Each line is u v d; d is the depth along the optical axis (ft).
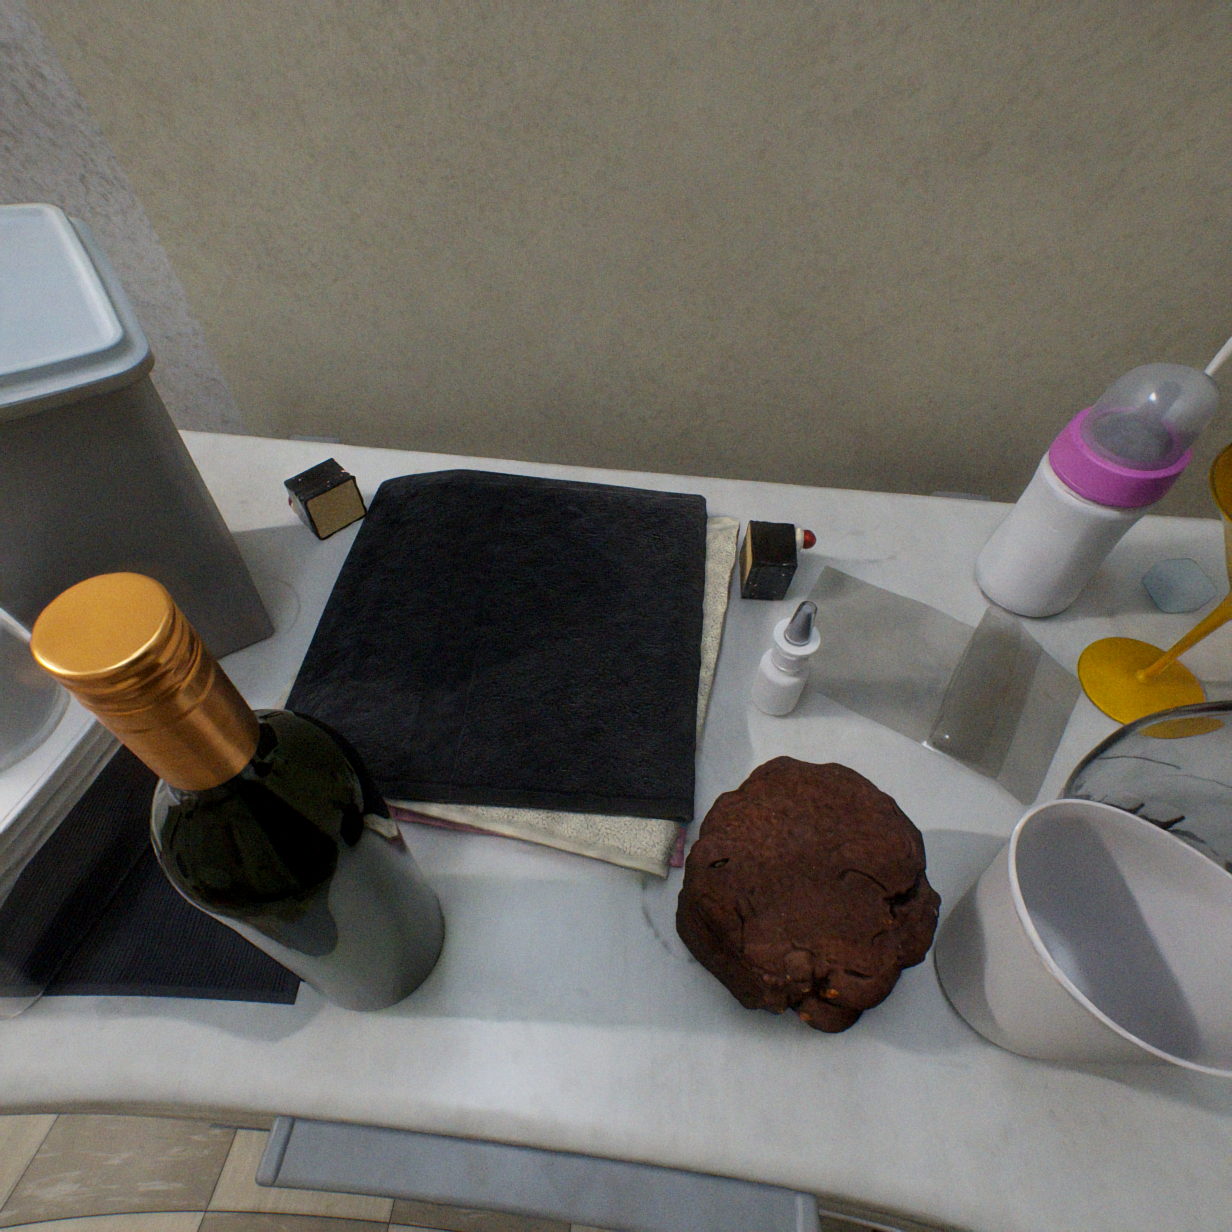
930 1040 1.379
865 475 2.462
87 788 1.282
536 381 2.315
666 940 1.468
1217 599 1.921
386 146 1.826
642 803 1.504
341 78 1.727
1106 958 1.369
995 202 1.774
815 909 1.148
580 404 2.364
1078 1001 1.019
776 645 1.581
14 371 1.148
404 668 1.674
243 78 1.759
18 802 1.181
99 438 1.287
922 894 1.164
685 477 2.152
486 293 2.102
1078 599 1.919
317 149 1.851
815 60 1.599
